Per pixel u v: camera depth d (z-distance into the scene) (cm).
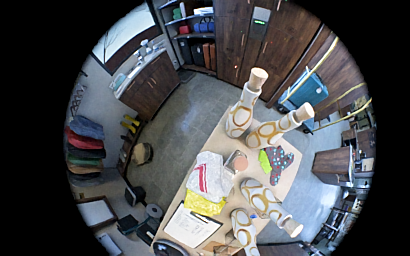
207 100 143.5
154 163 124.0
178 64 145.4
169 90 132.1
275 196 32.0
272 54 56.9
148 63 61.2
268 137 20.9
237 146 36.5
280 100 119.1
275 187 32.9
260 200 17.6
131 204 72.7
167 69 97.3
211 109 140.0
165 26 41.5
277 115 138.7
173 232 27.4
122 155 111.2
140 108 96.0
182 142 130.4
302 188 112.2
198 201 26.5
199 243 26.3
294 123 12.1
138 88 74.8
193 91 148.0
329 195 96.2
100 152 44.5
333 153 70.0
